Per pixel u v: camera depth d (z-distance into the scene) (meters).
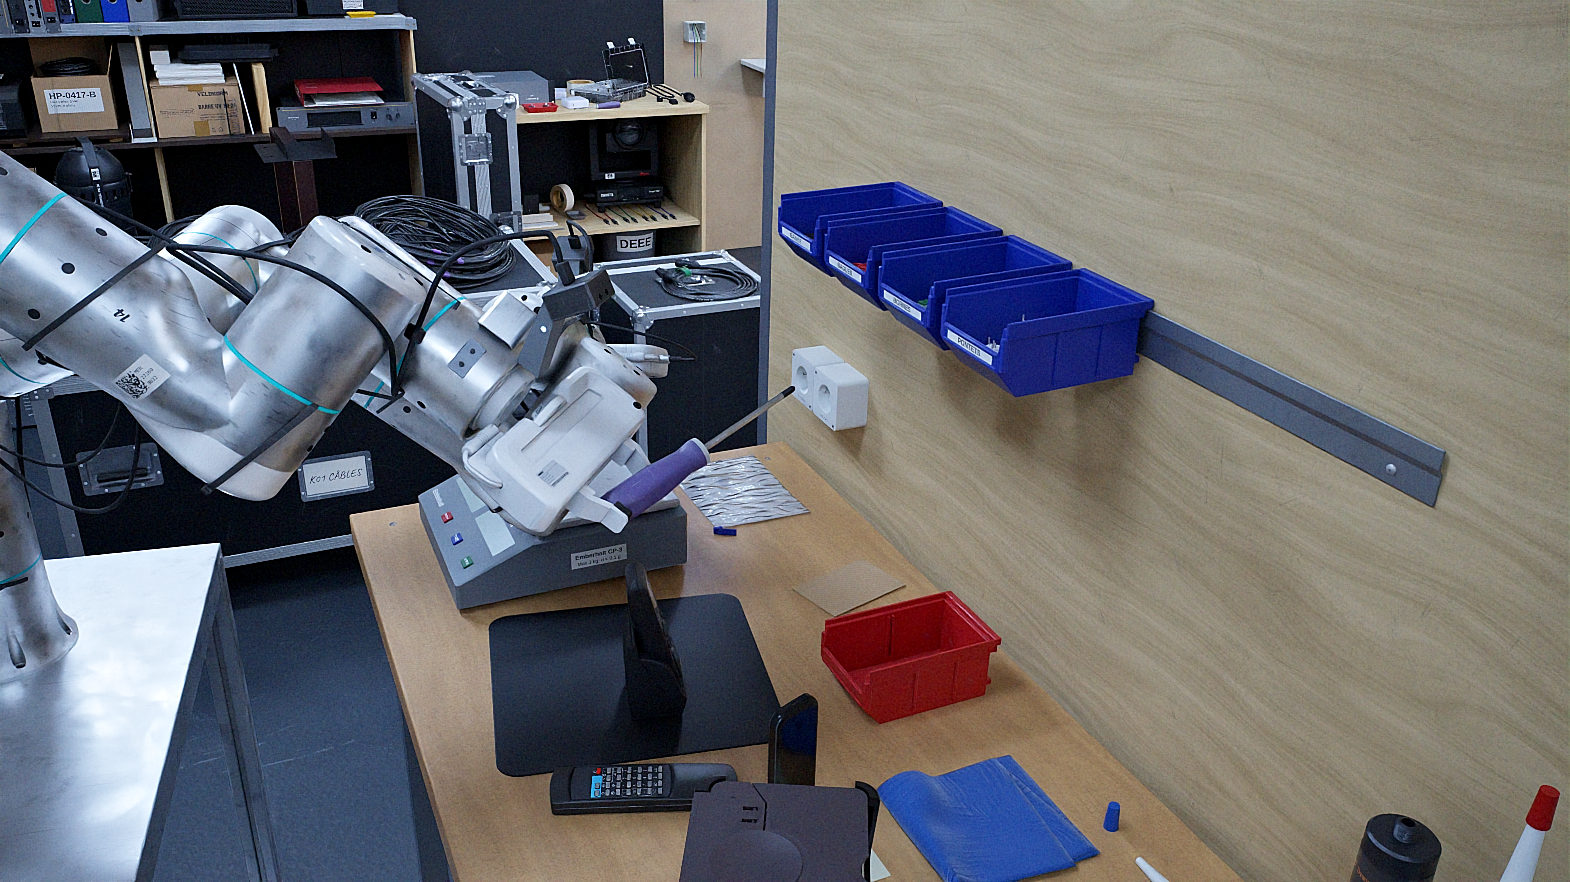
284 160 3.940
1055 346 1.133
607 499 1.045
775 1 1.788
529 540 1.493
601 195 5.271
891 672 1.295
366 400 1.285
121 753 1.364
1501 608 0.880
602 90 4.991
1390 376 0.935
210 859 2.329
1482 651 0.899
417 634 1.446
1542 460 0.835
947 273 1.317
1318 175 0.967
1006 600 1.472
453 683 1.365
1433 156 0.874
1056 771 1.265
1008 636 1.480
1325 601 1.026
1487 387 0.864
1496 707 0.896
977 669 1.355
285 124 4.571
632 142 5.230
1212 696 1.170
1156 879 1.122
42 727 1.399
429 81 4.187
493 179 4.048
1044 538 1.381
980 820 1.189
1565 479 0.823
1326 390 0.992
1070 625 1.361
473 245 0.961
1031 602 1.424
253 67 4.454
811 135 1.749
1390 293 0.924
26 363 1.226
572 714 1.320
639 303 3.142
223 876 2.292
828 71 1.674
